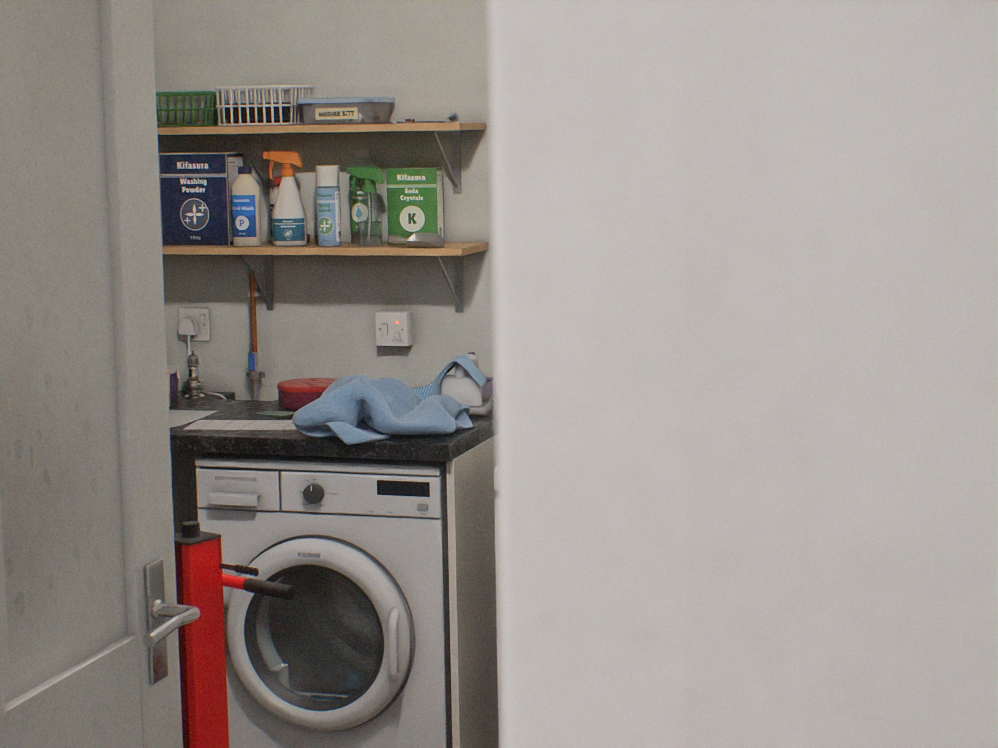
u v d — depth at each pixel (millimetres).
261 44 4763
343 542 4209
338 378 4826
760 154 352
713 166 355
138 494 2223
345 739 4265
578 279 365
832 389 354
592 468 370
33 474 2018
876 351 351
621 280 363
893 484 353
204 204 4695
